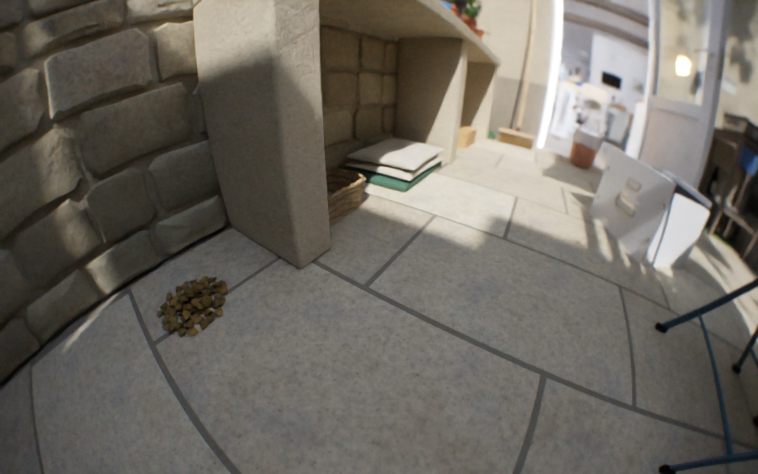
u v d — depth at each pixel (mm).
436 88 973
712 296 329
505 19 1382
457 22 653
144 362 313
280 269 522
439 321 412
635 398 228
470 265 533
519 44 1438
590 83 3784
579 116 5415
